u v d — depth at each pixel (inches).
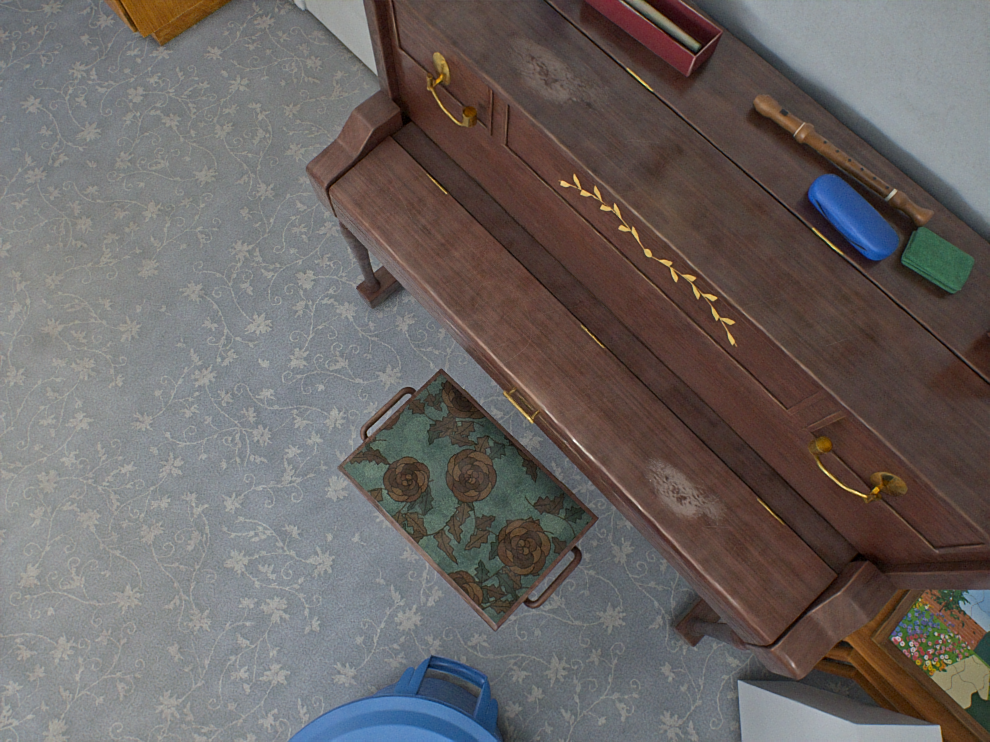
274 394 87.40
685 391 56.62
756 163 42.85
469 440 66.06
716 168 42.69
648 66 44.83
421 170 61.65
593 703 77.69
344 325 90.30
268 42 103.21
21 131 97.91
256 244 93.44
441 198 60.95
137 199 95.09
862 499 44.37
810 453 48.58
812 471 50.13
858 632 60.67
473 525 63.77
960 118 39.04
